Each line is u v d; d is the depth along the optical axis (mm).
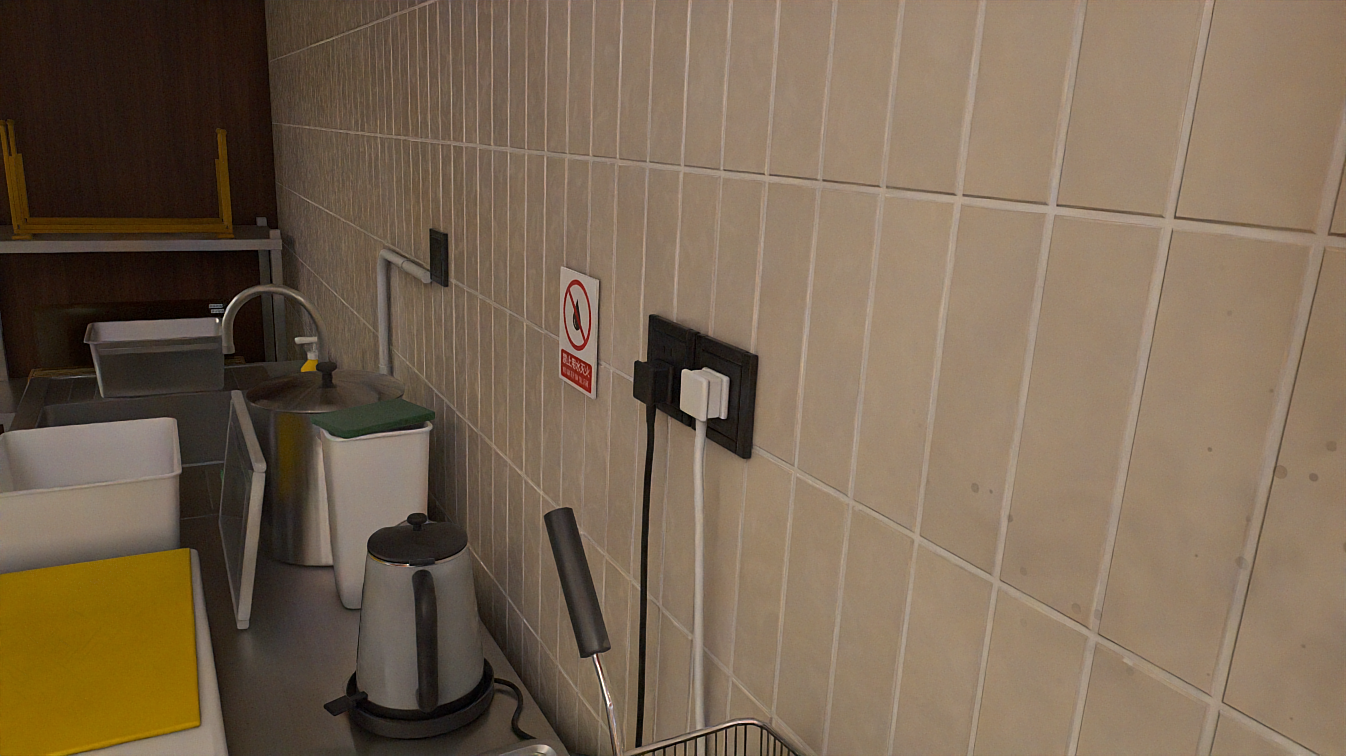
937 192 553
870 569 635
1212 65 404
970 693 562
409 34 1589
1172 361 432
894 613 617
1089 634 486
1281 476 393
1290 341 387
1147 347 444
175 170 3305
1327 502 378
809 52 646
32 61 3035
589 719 1117
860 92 604
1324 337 374
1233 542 414
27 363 3236
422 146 1575
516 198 1190
